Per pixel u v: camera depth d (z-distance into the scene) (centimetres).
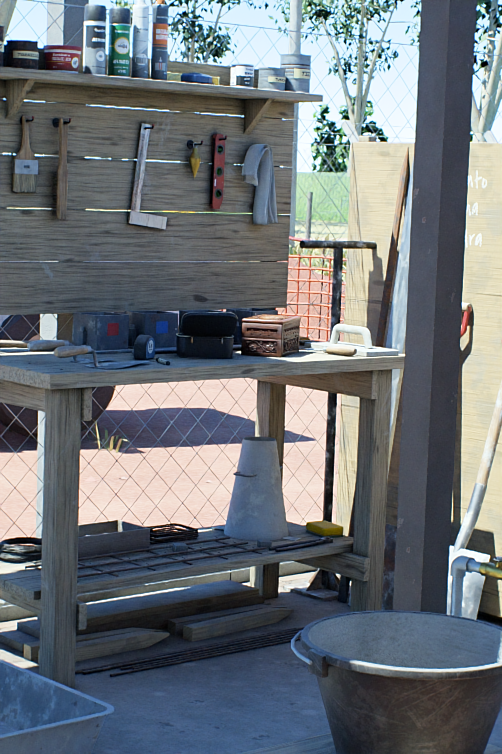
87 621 487.5
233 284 530.6
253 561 489.6
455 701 242.0
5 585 451.3
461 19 294.5
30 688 406.7
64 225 487.1
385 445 507.7
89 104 488.2
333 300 549.7
